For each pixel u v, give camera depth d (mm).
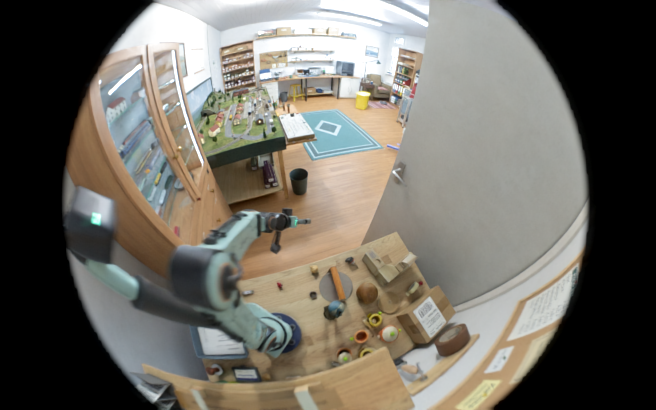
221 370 359
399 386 171
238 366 404
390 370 201
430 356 338
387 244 817
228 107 2115
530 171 243
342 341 528
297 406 133
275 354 354
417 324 471
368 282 641
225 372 366
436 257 797
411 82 3701
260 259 1596
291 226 493
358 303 635
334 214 1990
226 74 3172
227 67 2980
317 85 4681
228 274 149
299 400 143
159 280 635
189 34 867
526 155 246
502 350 94
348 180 2357
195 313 208
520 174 290
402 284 684
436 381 179
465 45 266
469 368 140
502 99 260
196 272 117
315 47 3641
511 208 351
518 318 130
